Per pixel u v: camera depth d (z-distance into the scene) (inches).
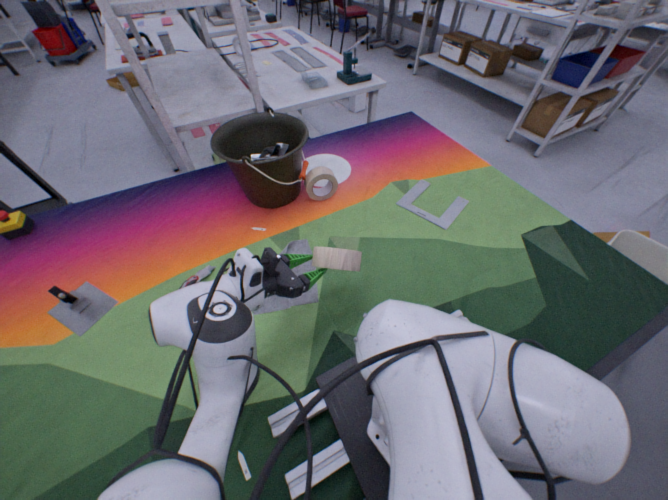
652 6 69.34
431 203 39.17
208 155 60.95
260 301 19.55
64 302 26.79
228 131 35.70
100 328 27.76
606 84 81.34
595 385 9.16
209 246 34.44
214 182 42.55
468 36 123.97
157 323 15.15
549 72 90.65
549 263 32.43
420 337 9.80
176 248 34.28
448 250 33.77
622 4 66.37
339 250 23.05
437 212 38.01
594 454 8.20
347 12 150.40
